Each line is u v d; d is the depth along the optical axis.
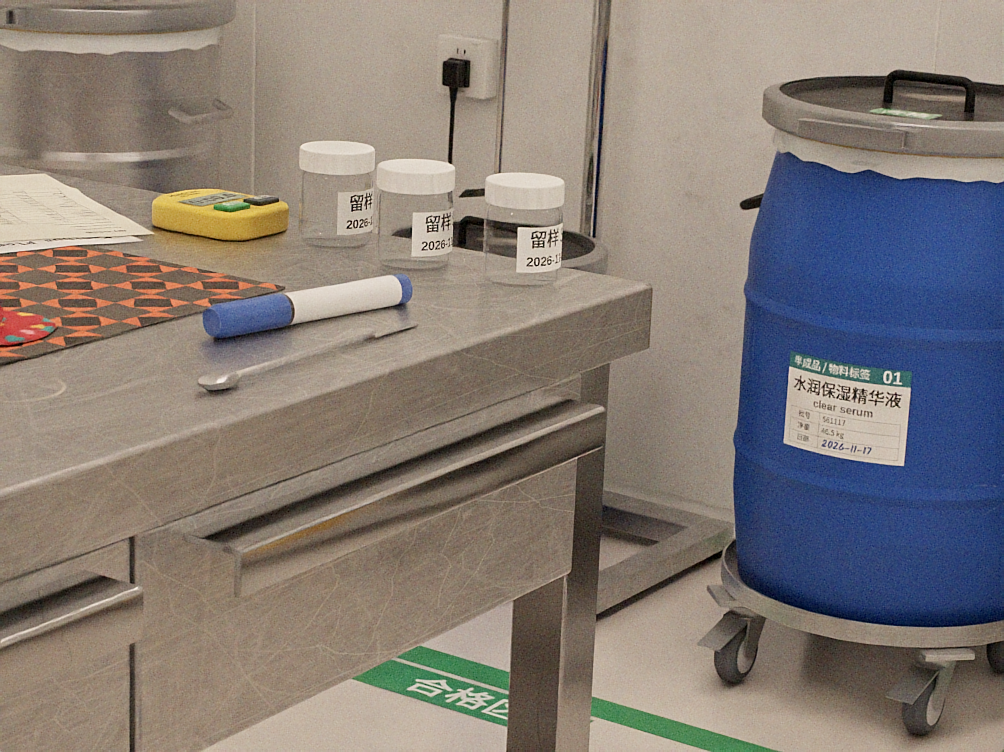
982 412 2.709
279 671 1.185
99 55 3.340
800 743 2.762
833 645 3.063
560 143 3.517
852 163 2.653
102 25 3.309
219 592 1.134
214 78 3.499
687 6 3.354
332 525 1.141
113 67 3.350
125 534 1.058
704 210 3.404
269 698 1.183
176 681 1.119
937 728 2.820
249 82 3.820
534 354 1.315
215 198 1.509
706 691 2.899
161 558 1.094
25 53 3.344
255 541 1.097
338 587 1.214
